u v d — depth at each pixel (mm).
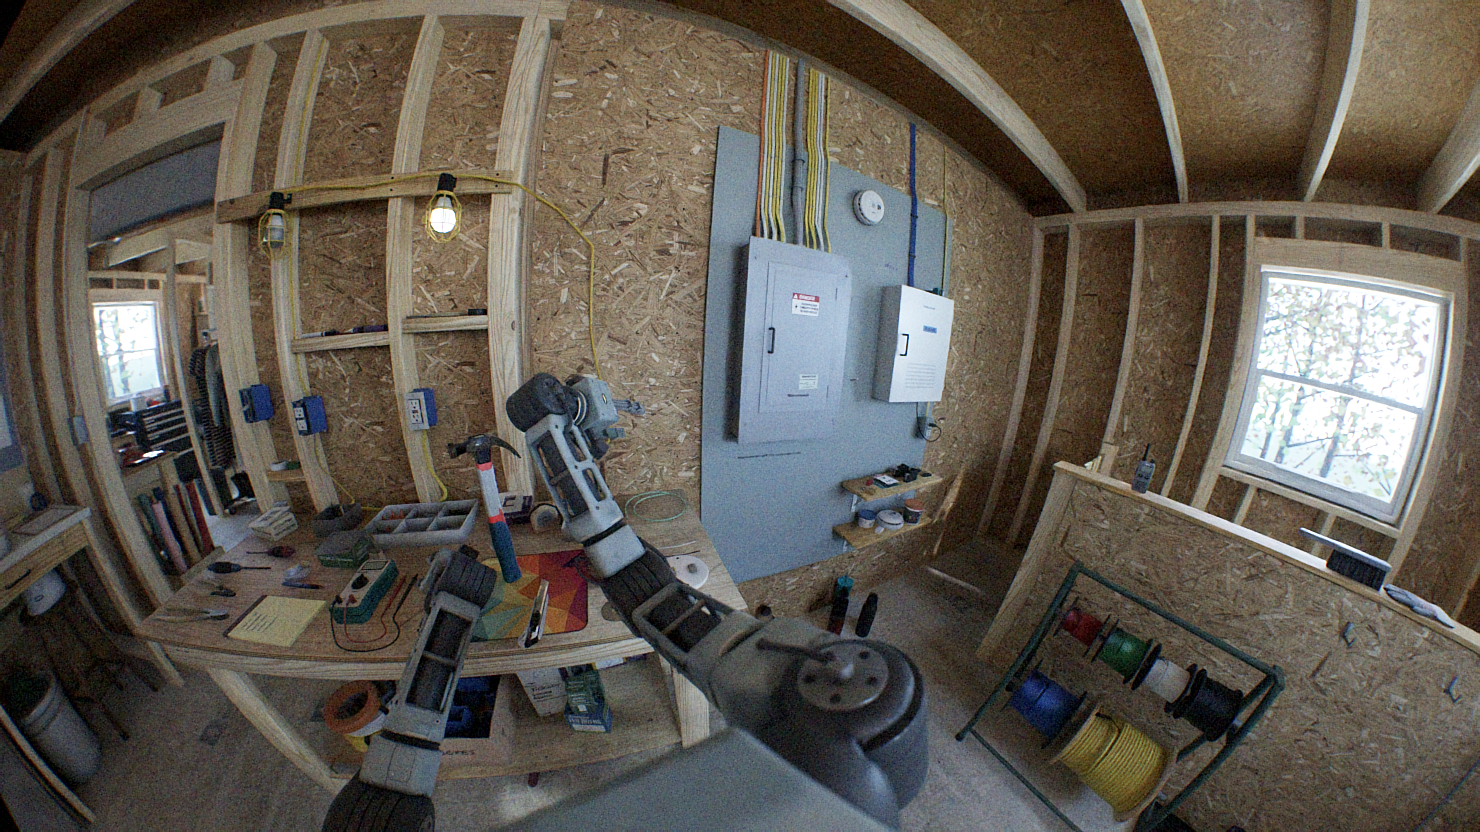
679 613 323
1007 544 2009
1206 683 350
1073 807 516
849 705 146
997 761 758
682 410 1039
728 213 909
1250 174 535
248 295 400
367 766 131
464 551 427
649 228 848
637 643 563
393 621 392
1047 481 1859
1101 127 842
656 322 933
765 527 1282
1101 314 1464
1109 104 705
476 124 610
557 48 627
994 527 2234
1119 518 771
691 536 838
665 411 1016
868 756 122
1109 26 409
